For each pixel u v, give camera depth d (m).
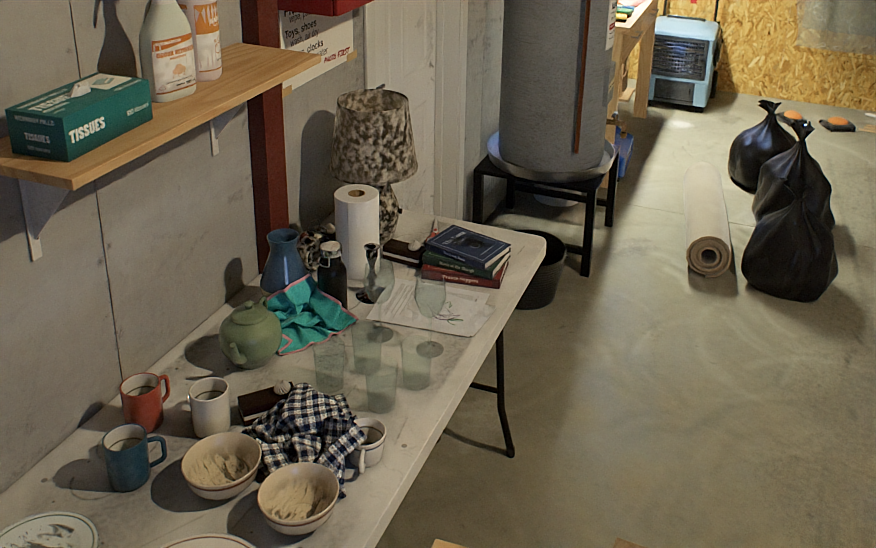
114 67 1.766
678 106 6.293
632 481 2.797
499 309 2.295
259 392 1.874
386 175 2.444
